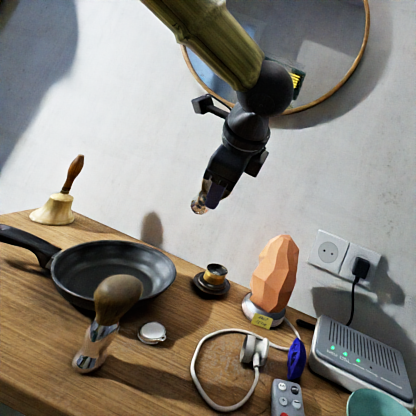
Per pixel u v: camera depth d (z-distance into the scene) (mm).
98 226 704
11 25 831
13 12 836
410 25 778
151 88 784
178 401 370
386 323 676
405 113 744
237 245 716
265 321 568
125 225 735
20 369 338
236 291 656
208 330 508
